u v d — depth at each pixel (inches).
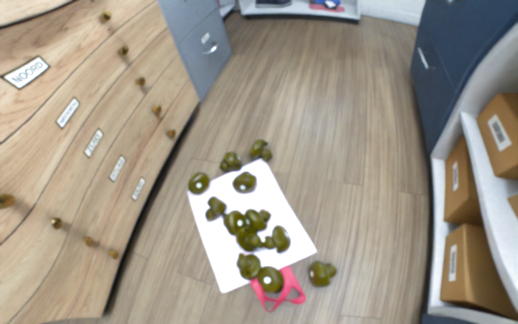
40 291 18.22
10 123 14.86
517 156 14.71
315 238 31.43
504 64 16.10
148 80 31.34
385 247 28.77
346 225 31.58
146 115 32.52
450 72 21.87
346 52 52.56
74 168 21.85
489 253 17.49
